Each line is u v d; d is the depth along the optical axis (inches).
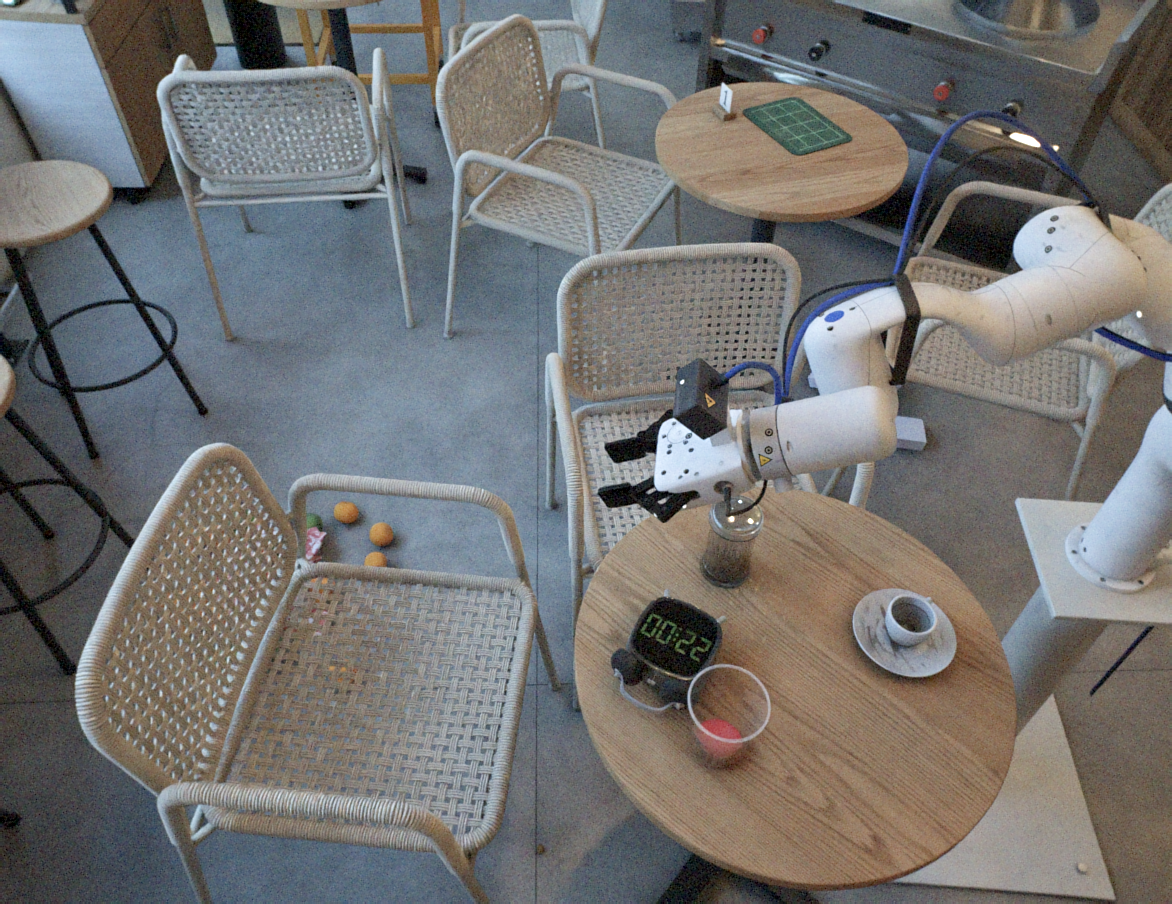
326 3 104.83
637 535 55.08
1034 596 59.67
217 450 56.30
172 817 49.28
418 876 69.45
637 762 45.68
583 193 87.08
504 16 171.65
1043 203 87.50
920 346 78.15
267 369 105.96
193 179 131.79
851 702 48.26
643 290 72.65
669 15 174.17
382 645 63.29
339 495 93.78
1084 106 96.45
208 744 55.45
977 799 45.05
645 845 71.48
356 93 91.58
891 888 69.99
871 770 45.84
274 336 109.82
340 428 100.08
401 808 46.95
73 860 69.56
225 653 57.94
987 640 51.07
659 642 47.83
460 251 122.54
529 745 76.53
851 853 43.13
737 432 36.53
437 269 119.73
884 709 48.07
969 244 116.88
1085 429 78.71
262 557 61.76
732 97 92.38
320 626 64.08
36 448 72.50
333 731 59.31
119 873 69.00
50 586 85.52
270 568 62.76
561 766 75.43
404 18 169.69
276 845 70.64
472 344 110.09
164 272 117.32
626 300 72.78
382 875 69.42
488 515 92.59
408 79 137.97
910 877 70.10
